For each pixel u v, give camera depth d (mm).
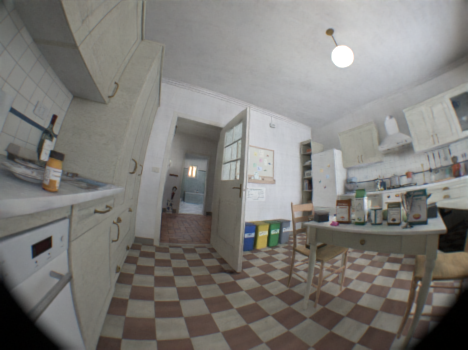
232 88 2745
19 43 193
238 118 2242
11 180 109
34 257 94
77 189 325
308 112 3299
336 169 2578
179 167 4888
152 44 1178
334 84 2293
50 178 194
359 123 2792
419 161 1498
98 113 835
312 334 407
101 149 795
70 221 269
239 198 1700
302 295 850
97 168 751
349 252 1531
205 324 546
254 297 888
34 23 204
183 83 2636
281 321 577
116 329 295
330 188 2559
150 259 1297
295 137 3713
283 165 3262
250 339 436
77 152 701
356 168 2657
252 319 620
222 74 2402
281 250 2003
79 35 372
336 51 1217
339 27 1329
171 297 765
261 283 1112
